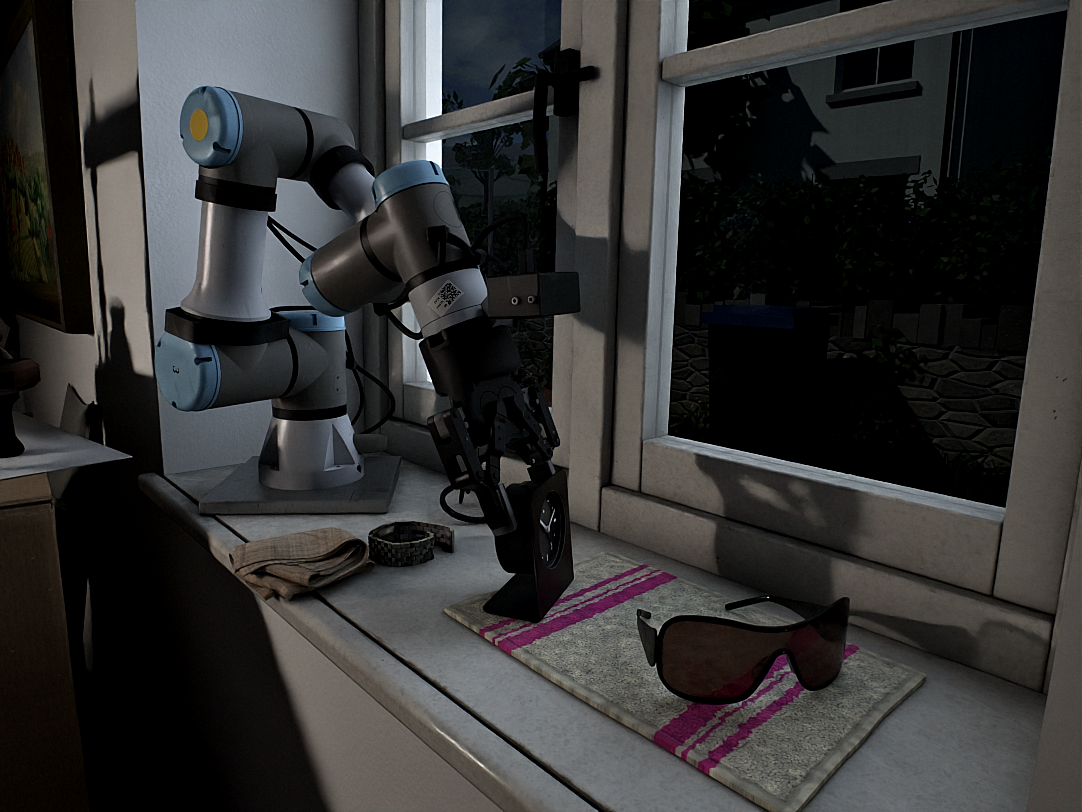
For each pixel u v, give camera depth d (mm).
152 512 1021
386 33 1011
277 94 979
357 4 1036
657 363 737
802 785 378
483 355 556
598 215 730
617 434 760
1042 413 472
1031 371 474
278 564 623
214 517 801
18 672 695
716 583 647
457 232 575
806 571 599
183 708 1012
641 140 697
